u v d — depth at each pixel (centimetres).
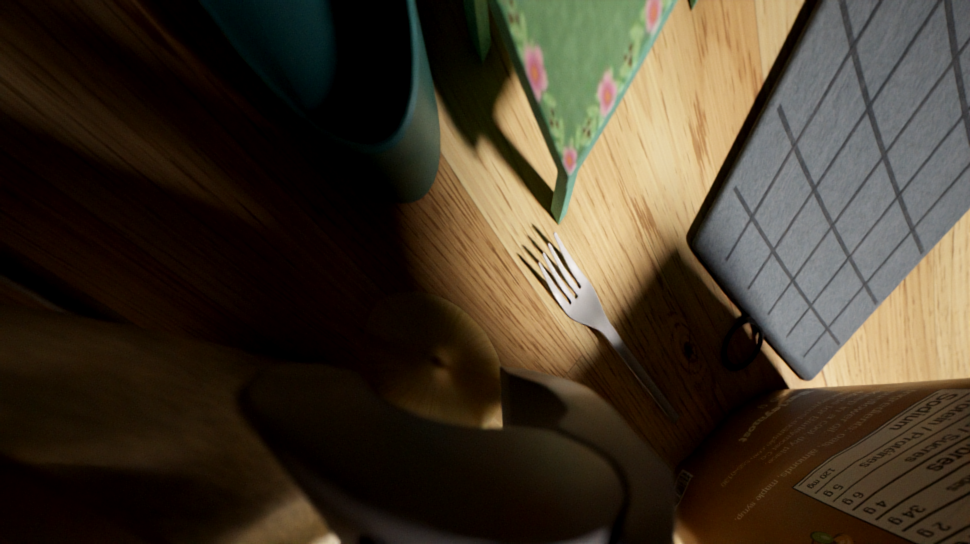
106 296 17.4
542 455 6.6
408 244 17.5
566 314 20.2
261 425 5.8
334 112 15.3
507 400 12.4
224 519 9.9
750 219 19.1
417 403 16.0
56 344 9.7
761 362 24.2
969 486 13.7
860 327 24.4
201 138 15.6
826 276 21.4
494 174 16.9
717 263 19.8
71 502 11.9
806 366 24.2
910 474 14.9
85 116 15.3
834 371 25.8
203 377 11.8
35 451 7.7
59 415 8.3
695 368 23.4
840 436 18.2
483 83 15.8
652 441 25.8
